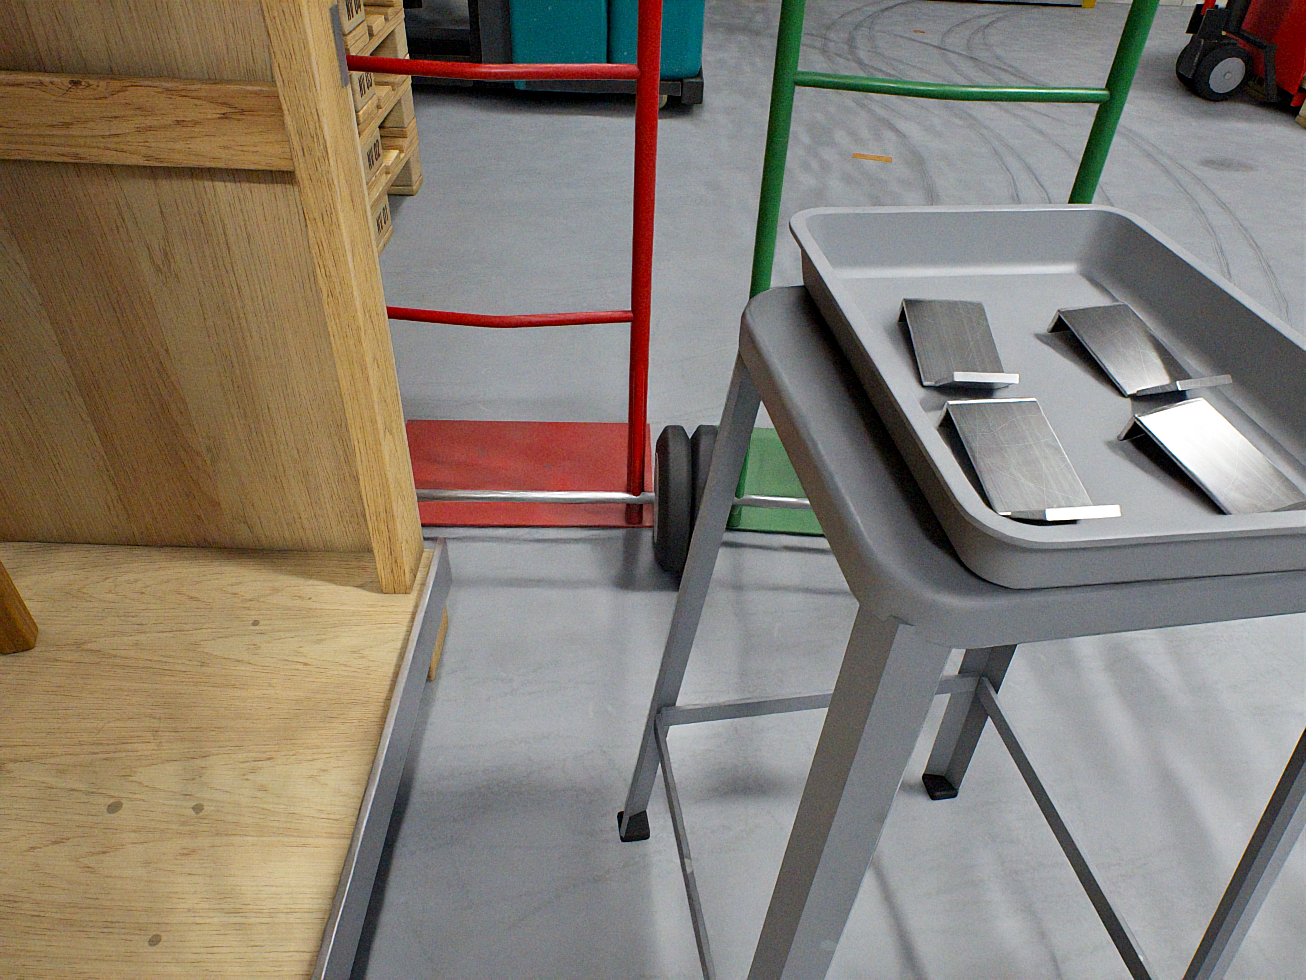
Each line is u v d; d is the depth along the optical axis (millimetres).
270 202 840
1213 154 2836
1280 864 526
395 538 1005
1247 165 2767
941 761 1013
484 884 929
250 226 854
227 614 1025
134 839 814
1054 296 552
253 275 885
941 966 883
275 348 935
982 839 990
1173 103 3263
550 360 1728
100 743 889
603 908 914
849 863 445
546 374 1688
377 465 942
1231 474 403
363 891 809
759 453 1511
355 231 812
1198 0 4640
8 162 818
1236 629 1250
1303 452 430
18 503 1065
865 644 387
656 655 1173
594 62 2802
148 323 918
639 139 1012
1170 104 3252
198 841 815
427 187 2373
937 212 554
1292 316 1993
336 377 956
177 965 732
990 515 329
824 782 432
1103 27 4201
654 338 1808
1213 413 429
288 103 720
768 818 999
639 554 1320
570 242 2144
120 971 727
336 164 757
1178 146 2884
